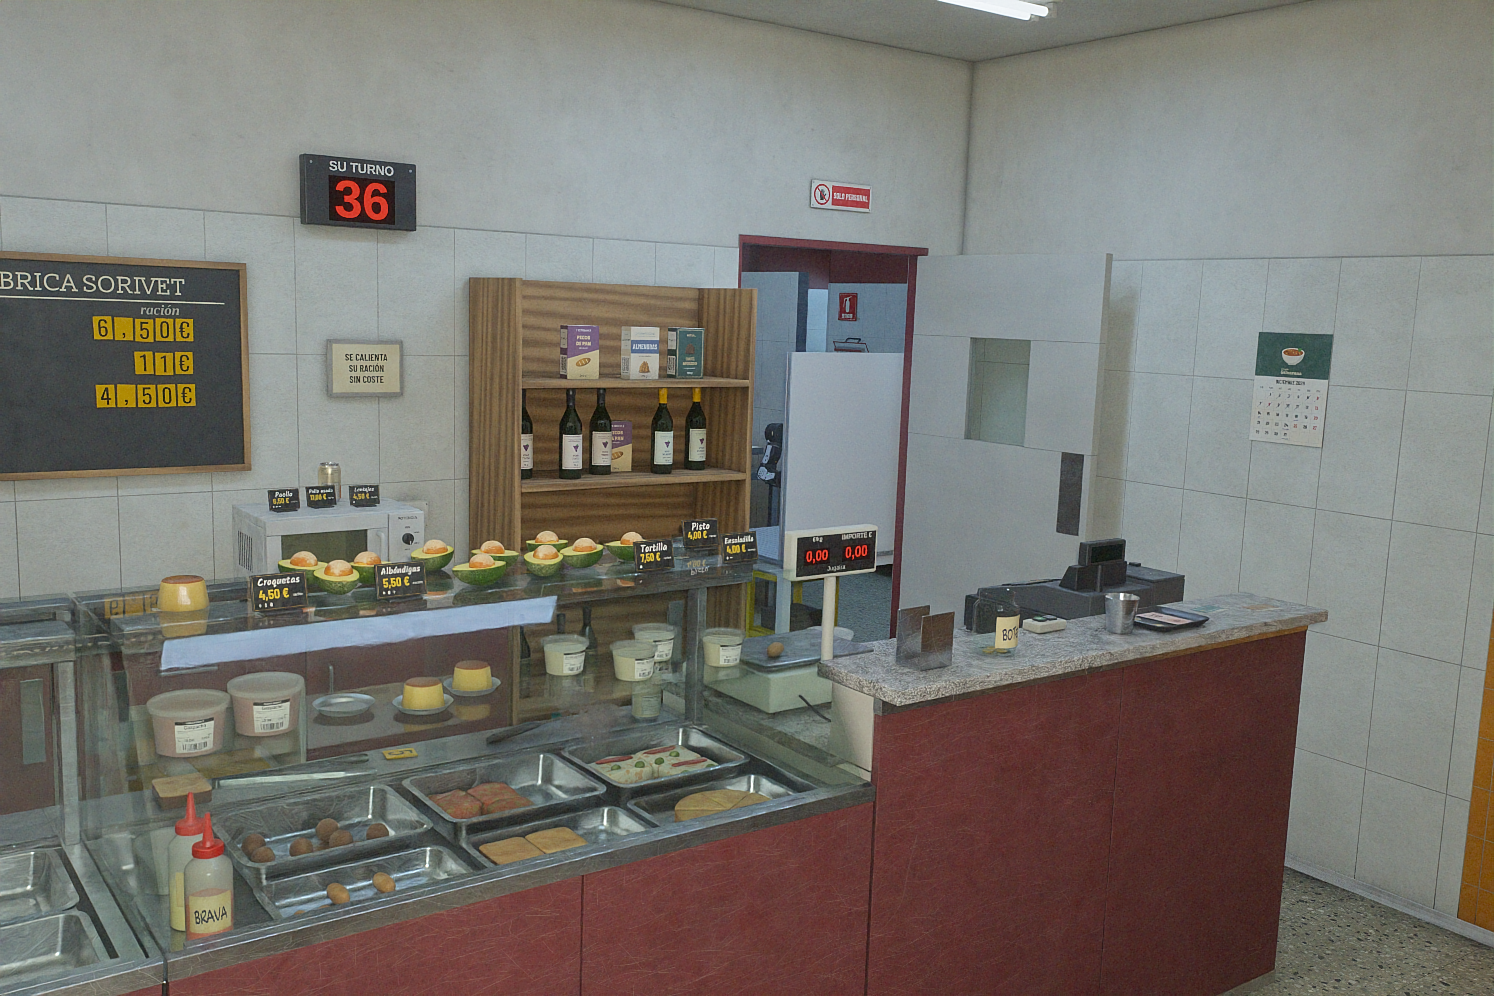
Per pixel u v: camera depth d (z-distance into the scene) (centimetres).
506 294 401.0
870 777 275.1
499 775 264.9
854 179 510.7
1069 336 479.3
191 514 383.4
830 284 1032.8
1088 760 286.1
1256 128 438.8
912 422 542.9
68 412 359.3
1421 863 408.7
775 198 490.0
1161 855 307.0
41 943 194.1
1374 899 419.0
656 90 454.2
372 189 395.3
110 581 373.3
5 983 188.4
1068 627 297.6
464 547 435.2
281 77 381.8
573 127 437.9
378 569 219.5
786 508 545.5
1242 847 326.8
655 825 245.8
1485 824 392.6
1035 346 491.5
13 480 353.3
